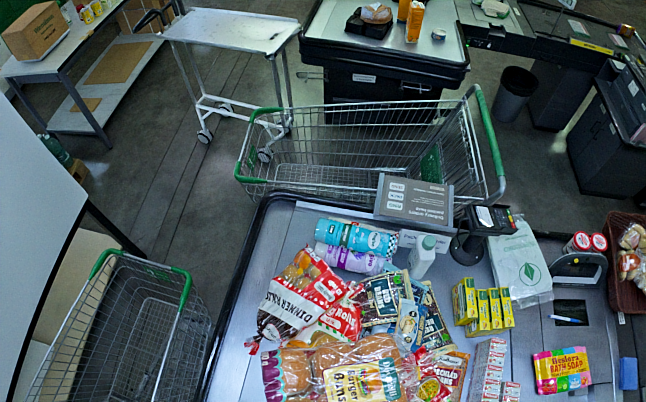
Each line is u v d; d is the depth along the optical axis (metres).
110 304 1.794
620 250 1.079
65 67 1.815
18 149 0.960
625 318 0.969
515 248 1.067
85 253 1.720
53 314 1.507
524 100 2.433
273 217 1.206
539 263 1.028
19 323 0.987
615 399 0.821
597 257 0.976
